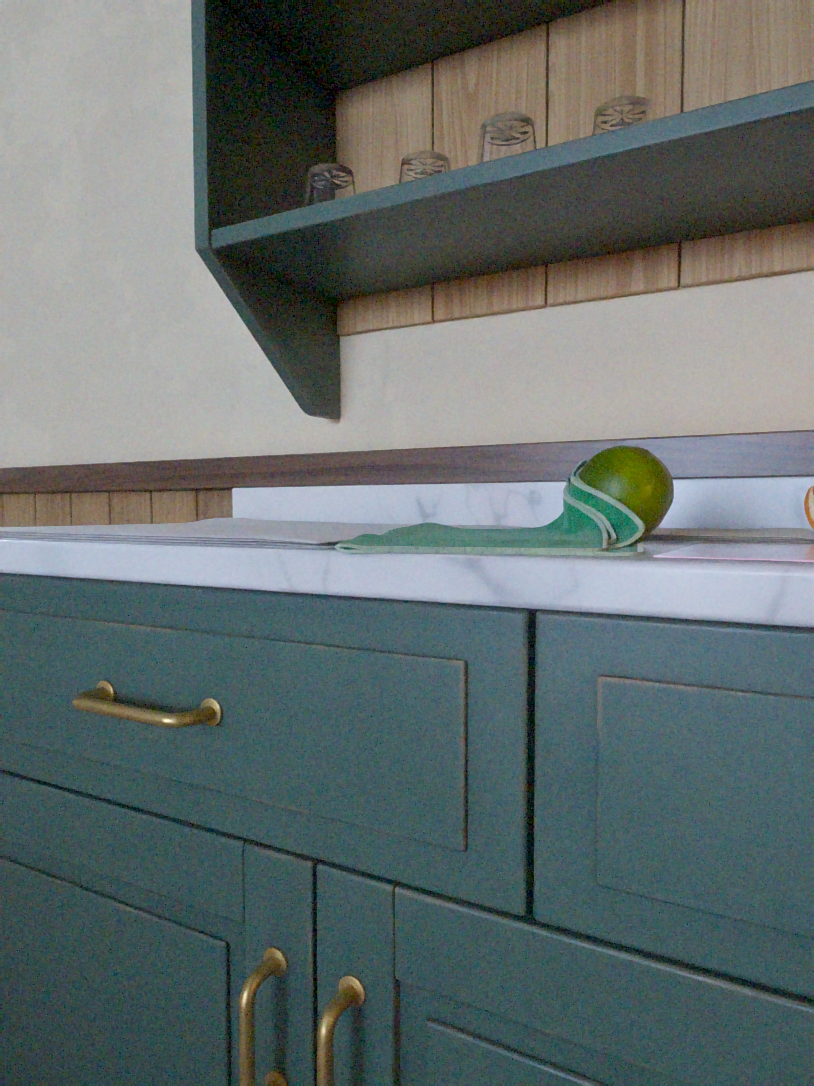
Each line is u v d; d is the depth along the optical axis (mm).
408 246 864
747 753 390
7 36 1453
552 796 448
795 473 801
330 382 1084
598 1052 449
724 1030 405
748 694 388
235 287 909
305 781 535
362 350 1086
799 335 810
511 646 456
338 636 520
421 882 496
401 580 468
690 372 867
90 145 1351
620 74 878
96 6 1327
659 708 411
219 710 569
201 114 863
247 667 557
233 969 595
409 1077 517
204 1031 607
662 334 880
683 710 404
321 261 916
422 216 775
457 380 1013
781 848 384
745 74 813
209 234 869
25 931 721
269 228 827
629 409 903
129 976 649
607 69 885
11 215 1472
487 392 993
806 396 810
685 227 807
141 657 613
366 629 508
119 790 640
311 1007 547
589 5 885
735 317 841
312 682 528
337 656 516
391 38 946
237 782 567
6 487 1488
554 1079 459
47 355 1437
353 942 525
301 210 804
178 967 618
